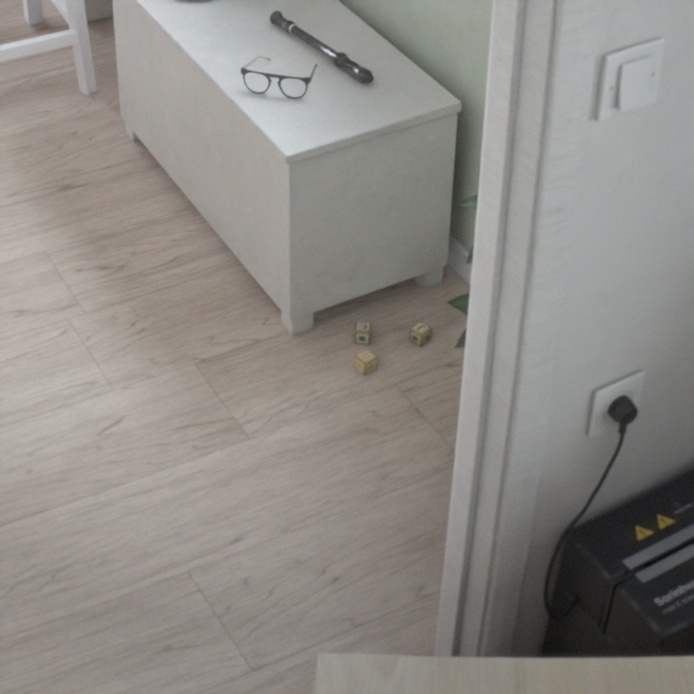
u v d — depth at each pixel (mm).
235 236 3102
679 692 1609
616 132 1668
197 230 3292
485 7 2828
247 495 2587
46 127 3665
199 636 2303
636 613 1841
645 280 1826
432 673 1654
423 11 3045
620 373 1893
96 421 2754
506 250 1726
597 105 1627
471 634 2055
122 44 3473
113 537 2495
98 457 2669
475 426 1871
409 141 2881
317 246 2886
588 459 1951
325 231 2878
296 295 2919
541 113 1593
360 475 2630
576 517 1952
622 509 1999
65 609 2348
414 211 2975
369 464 2654
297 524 2525
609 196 1713
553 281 1710
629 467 2015
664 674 1635
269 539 2494
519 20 1576
